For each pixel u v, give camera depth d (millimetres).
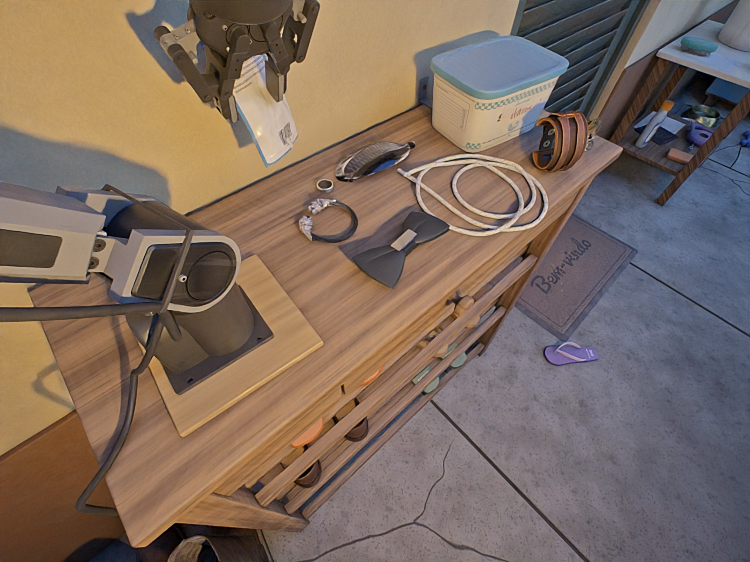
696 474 1035
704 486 1018
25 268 172
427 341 853
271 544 915
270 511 561
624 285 1429
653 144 1719
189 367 338
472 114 520
